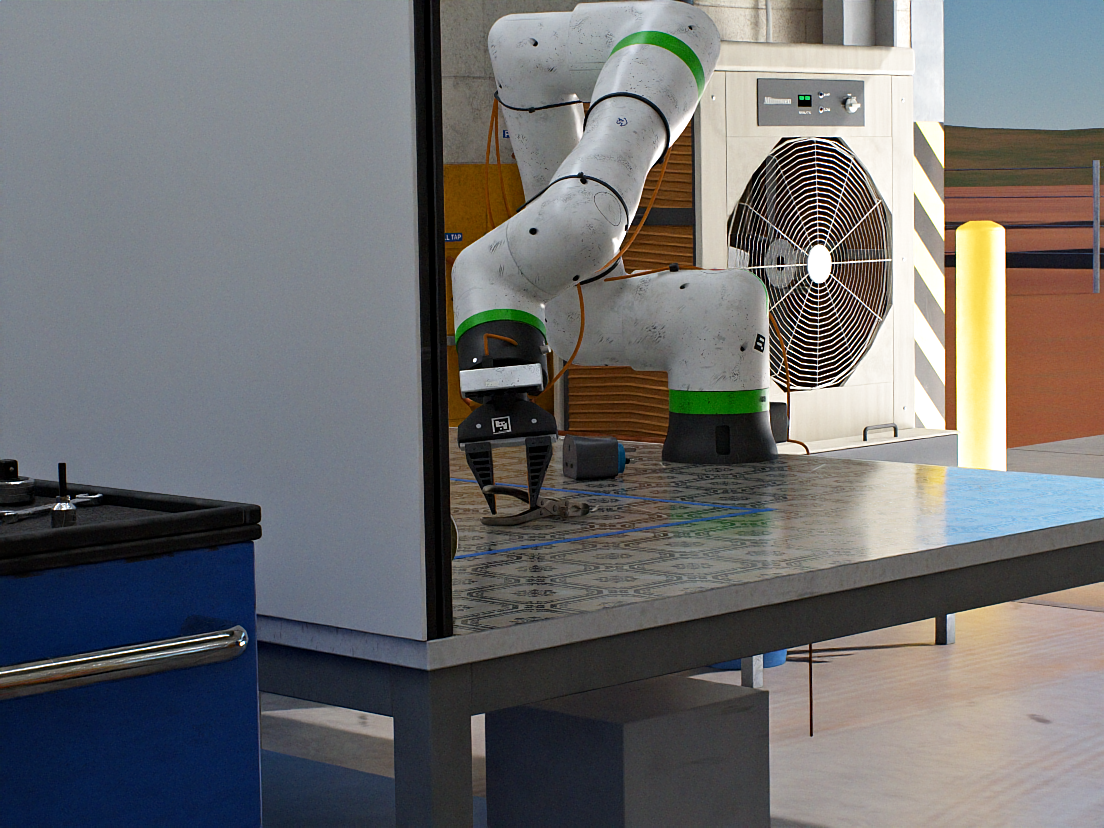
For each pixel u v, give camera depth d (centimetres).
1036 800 491.4
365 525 222.7
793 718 569.4
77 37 246.6
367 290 220.3
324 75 222.2
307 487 227.7
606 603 236.7
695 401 350.4
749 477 333.4
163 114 238.2
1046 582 284.0
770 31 693.1
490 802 320.3
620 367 623.4
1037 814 480.7
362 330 221.1
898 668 624.7
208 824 192.6
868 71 641.5
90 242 247.6
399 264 217.3
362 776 415.2
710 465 348.0
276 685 235.3
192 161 235.7
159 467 242.5
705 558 263.5
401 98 215.6
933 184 727.4
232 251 232.6
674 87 317.0
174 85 236.8
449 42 616.5
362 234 220.2
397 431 219.0
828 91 631.0
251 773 195.2
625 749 304.0
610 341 354.5
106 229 245.6
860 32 712.1
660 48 320.1
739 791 318.6
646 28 324.2
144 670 178.7
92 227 247.2
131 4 240.4
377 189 218.5
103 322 247.0
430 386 217.9
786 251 638.9
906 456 637.3
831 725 561.5
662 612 239.4
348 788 407.1
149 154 240.1
